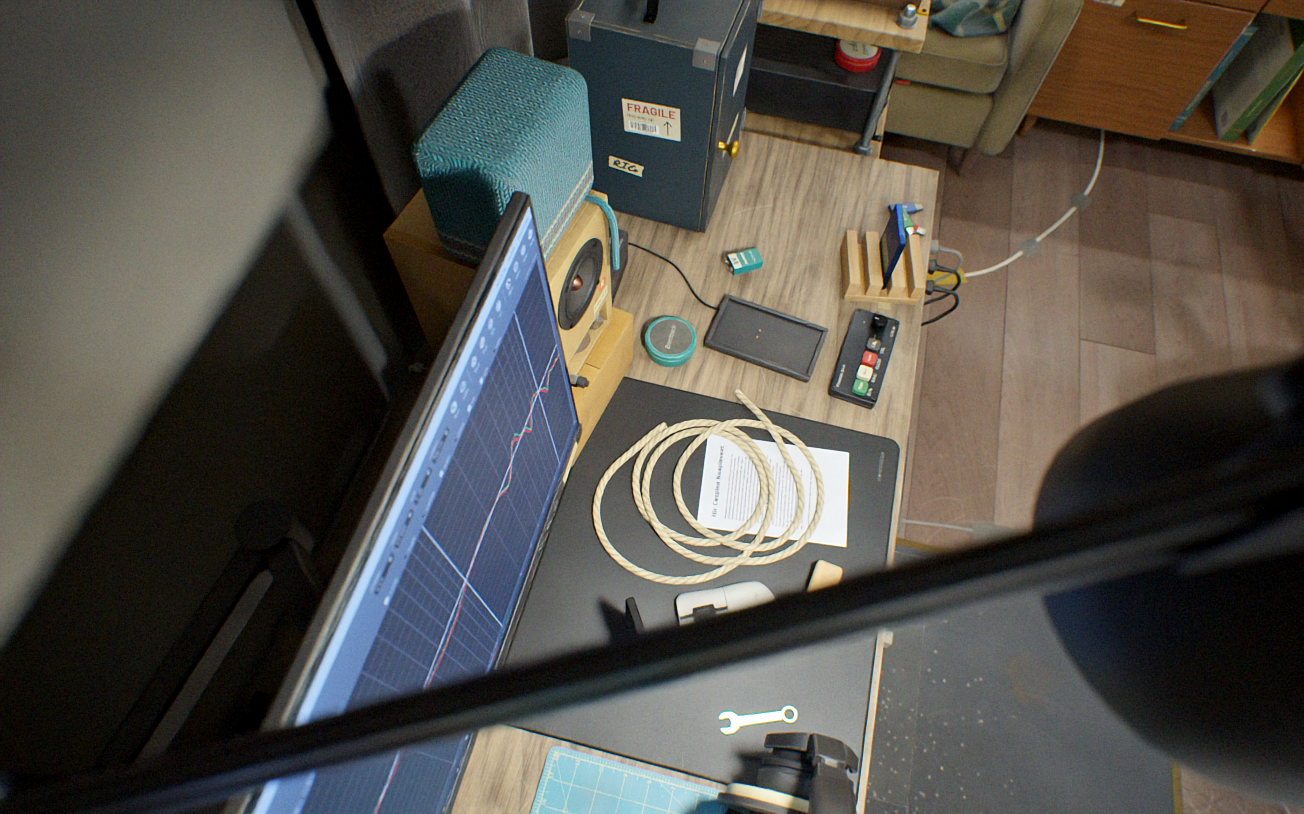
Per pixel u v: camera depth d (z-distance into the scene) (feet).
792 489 3.143
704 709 2.734
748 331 3.467
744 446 3.195
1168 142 7.726
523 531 2.326
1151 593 0.684
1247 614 0.622
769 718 2.719
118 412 1.858
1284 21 6.531
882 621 0.542
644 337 3.475
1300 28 6.289
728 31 2.951
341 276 2.691
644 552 2.994
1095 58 6.620
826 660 2.831
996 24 6.185
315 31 2.238
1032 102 7.110
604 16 2.962
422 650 1.720
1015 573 0.467
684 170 3.433
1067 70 6.770
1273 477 0.414
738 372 3.409
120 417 1.868
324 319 2.650
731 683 2.779
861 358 3.396
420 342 3.470
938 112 6.666
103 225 1.691
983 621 5.382
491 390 1.790
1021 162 7.508
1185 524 0.453
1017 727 5.062
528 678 0.503
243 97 2.017
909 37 3.626
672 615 2.885
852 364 3.379
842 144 4.378
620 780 2.618
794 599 0.477
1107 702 0.750
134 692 2.154
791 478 3.166
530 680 0.504
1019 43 6.096
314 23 2.225
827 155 4.058
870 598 0.471
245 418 2.350
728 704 2.745
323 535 3.012
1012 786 4.894
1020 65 6.092
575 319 2.628
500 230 1.703
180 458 2.110
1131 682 0.717
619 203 3.742
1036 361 6.423
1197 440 0.684
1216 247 7.098
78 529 1.824
